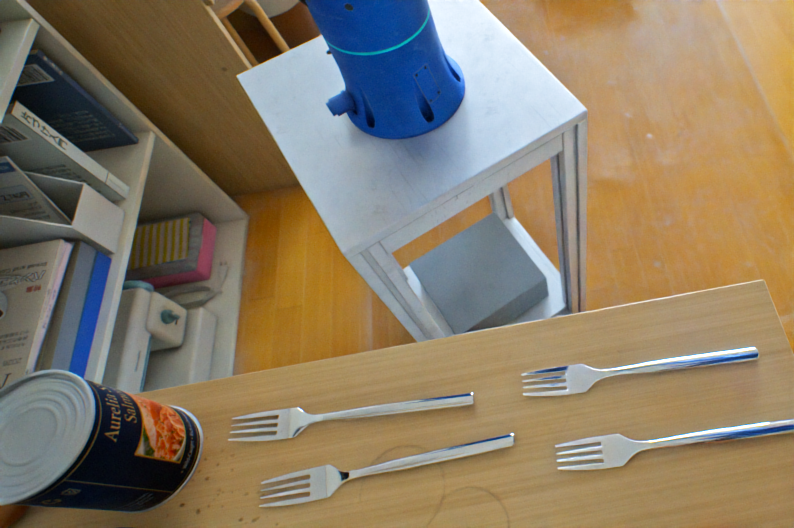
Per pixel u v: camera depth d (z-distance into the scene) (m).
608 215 1.548
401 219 0.629
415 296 0.777
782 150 1.631
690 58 1.821
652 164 1.625
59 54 1.034
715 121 1.692
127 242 1.098
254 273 1.504
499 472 0.445
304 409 0.475
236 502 0.442
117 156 1.198
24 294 0.934
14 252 0.974
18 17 0.960
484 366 0.487
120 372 1.130
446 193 0.644
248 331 1.424
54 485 0.347
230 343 1.394
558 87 0.714
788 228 1.507
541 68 0.731
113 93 1.129
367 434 0.463
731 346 0.487
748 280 1.439
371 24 0.555
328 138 0.688
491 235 1.242
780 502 0.428
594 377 0.474
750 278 1.441
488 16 0.783
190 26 1.137
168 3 1.087
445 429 0.463
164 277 1.431
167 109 1.311
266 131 1.428
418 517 0.432
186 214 1.482
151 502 0.432
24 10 0.951
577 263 1.074
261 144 1.465
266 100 0.723
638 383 0.475
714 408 0.463
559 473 0.443
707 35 1.868
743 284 0.515
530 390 0.476
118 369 1.132
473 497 0.437
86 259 1.019
